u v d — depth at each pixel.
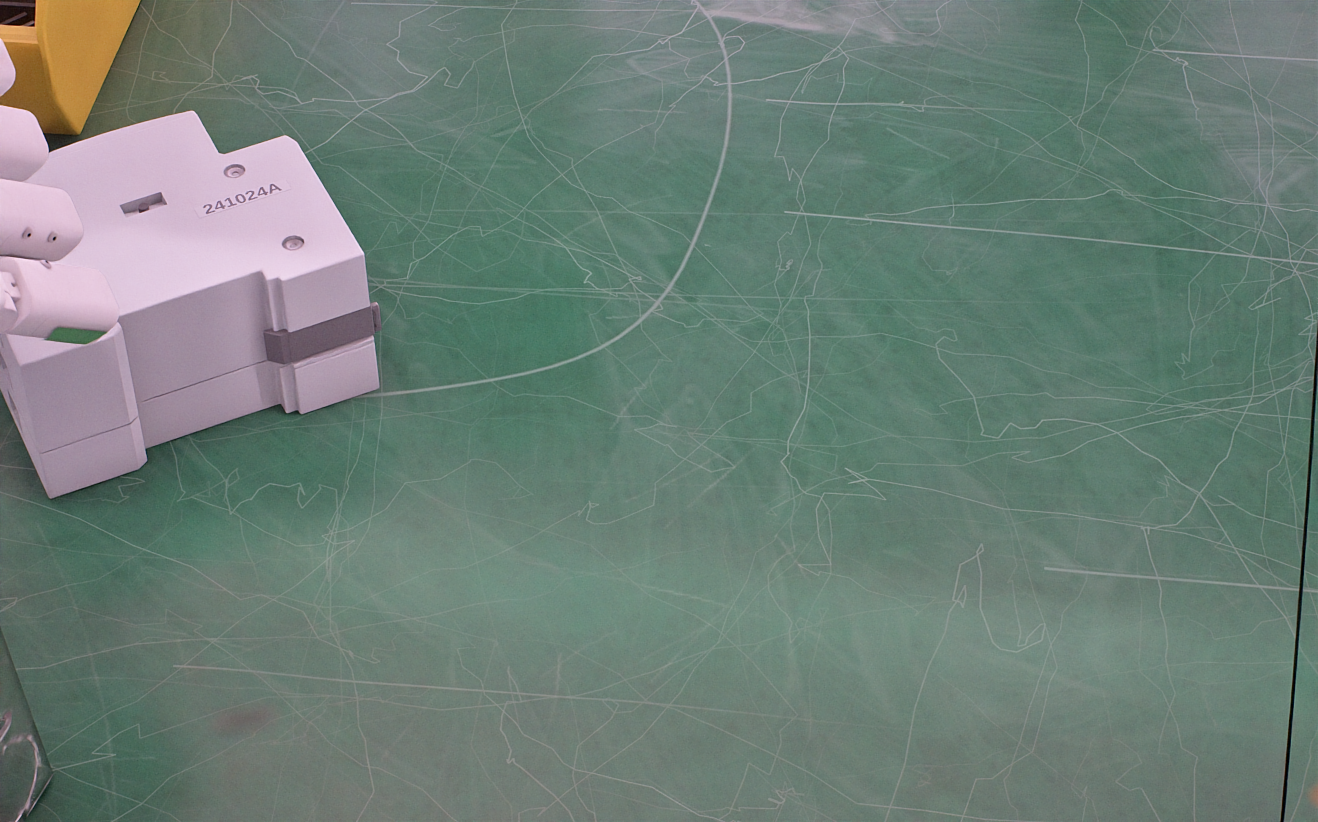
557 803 0.643
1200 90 0.800
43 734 0.658
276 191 0.716
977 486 0.703
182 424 0.717
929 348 0.735
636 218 0.770
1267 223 0.763
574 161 0.785
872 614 0.677
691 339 0.739
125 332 0.692
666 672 0.667
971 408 0.720
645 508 0.701
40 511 0.704
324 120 0.800
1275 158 0.781
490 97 0.804
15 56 0.769
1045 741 0.651
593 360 0.735
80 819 0.642
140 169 0.724
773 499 0.702
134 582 0.688
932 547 0.690
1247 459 0.707
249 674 0.669
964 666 0.666
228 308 0.701
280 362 0.712
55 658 0.673
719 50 0.816
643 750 0.652
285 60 0.818
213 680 0.668
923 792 0.642
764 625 0.676
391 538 0.696
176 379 0.708
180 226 0.709
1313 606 0.675
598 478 0.708
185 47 0.823
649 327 0.742
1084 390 0.724
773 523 0.697
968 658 0.667
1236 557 0.686
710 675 0.666
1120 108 0.796
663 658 0.670
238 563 0.692
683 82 0.806
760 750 0.651
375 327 0.717
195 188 0.718
